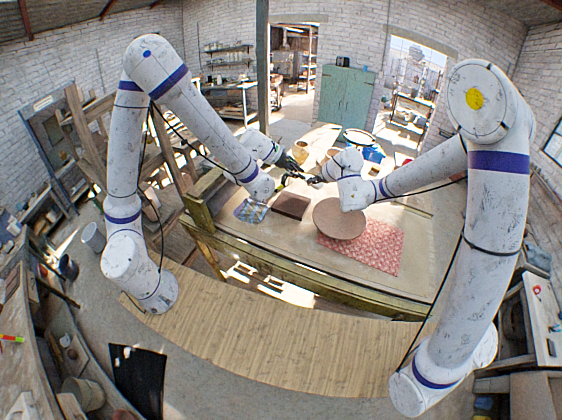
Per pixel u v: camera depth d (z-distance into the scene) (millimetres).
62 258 1133
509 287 912
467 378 700
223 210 946
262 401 865
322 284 721
